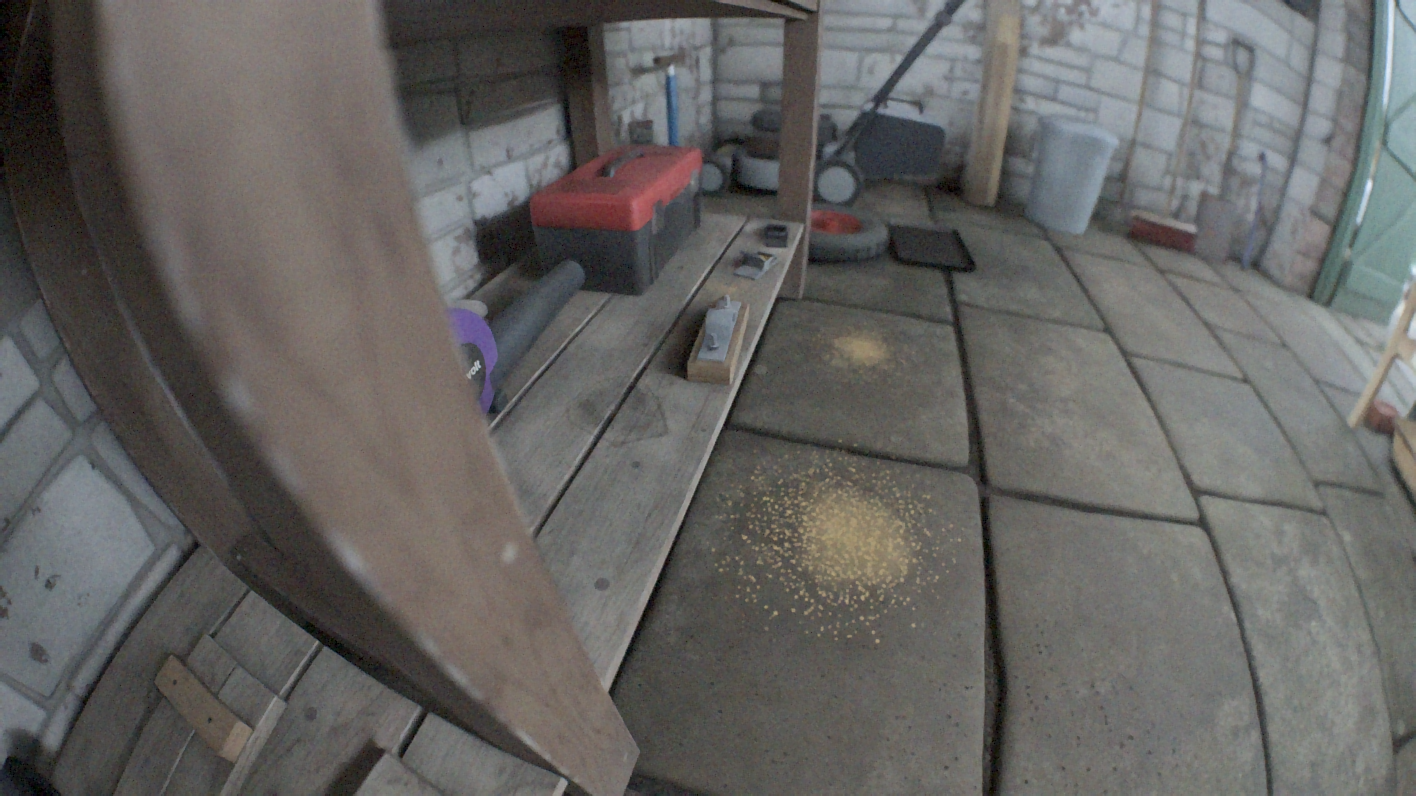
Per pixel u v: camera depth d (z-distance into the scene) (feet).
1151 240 5.852
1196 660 1.651
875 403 3.220
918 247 5.240
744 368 2.419
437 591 0.549
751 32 6.685
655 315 2.749
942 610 2.079
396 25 0.852
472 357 1.818
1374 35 2.100
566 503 1.744
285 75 0.270
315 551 0.448
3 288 0.629
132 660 0.997
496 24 1.607
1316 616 1.577
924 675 1.846
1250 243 5.290
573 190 2.686
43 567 0.809
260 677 1.114
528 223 3.825
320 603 1.420
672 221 3.175
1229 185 5.433
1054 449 2.842
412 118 2.470
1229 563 2.027
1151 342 3.832
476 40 2.764
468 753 1.061
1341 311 4.839
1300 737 1.108
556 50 3.575
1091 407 3.141
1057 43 5.437
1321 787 0.815
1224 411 3.049
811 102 3.299
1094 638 1.863
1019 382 3.385
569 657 0.946
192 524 1.366
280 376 0.328
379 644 0.680
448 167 2.854
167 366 0.324
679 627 2.069
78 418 1.041
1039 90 5.909
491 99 3.052
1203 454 2.706
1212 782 1.173
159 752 0.754
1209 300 4.611
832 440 2.977
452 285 3.179
